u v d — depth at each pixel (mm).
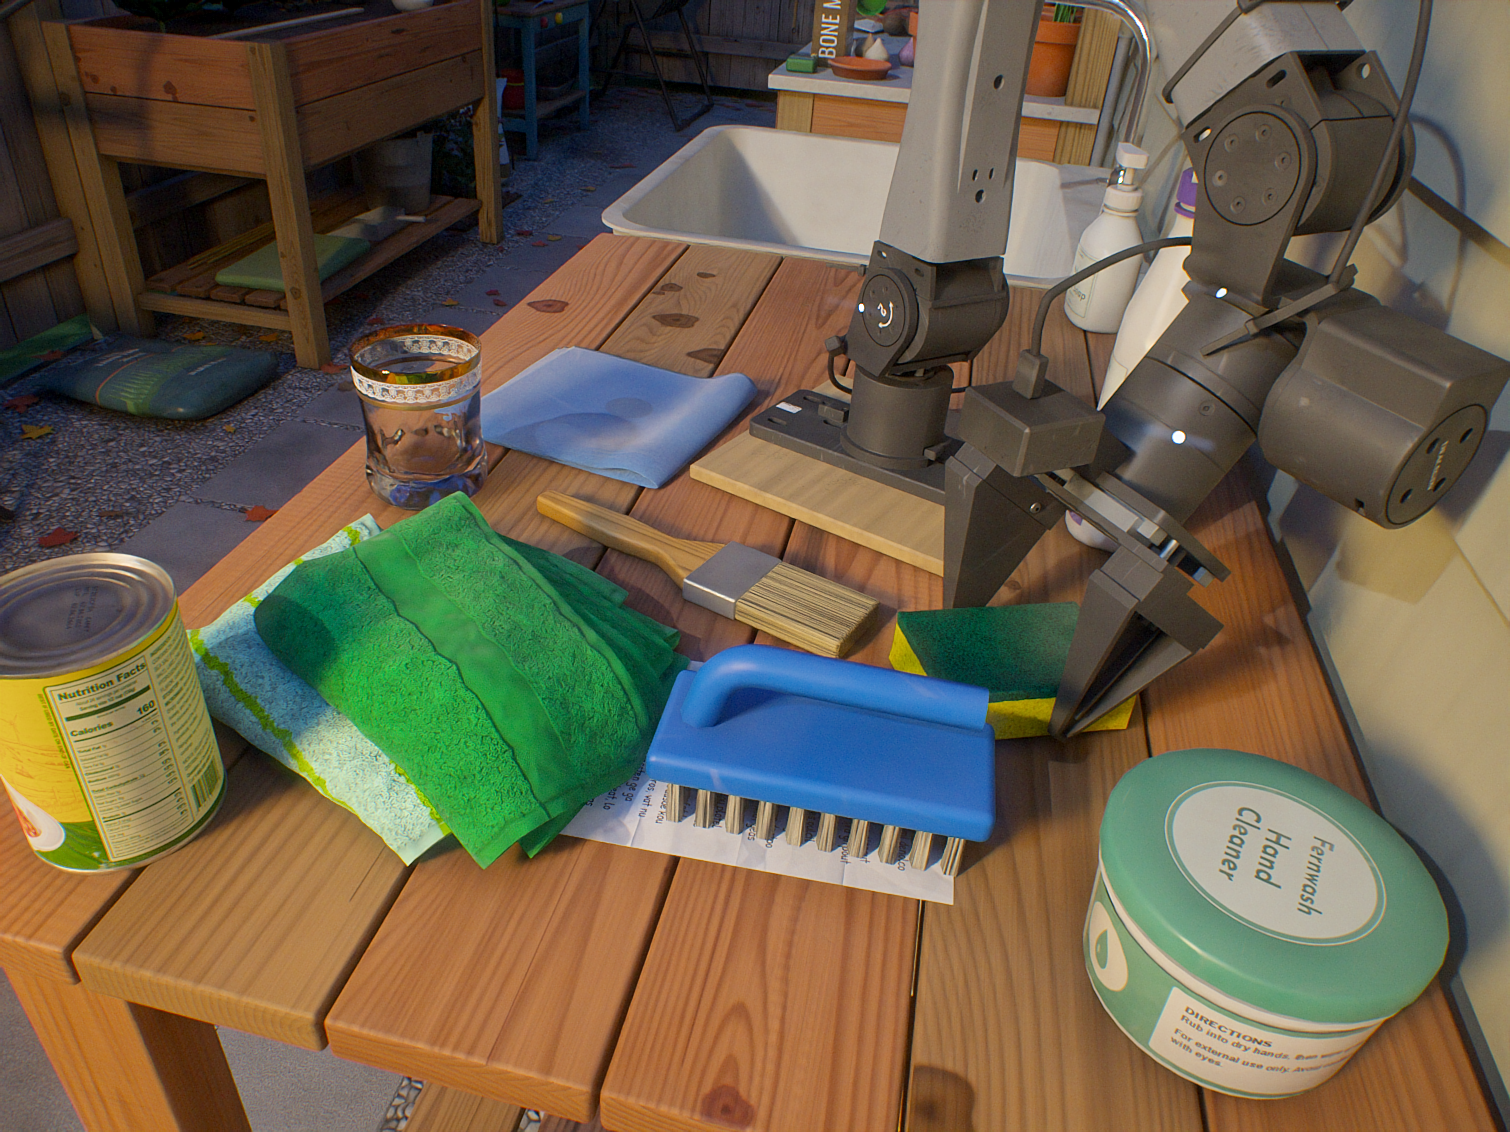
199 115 2528
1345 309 431
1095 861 453
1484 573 451
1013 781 490
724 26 6317
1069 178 1504
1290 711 545
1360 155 404
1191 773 399
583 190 4471
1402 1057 384
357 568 482
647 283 1021
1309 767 510
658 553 610
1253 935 338
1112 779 495
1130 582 440
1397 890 358
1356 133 403
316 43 2577
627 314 955
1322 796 393
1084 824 470
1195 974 337
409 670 439
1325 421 418
